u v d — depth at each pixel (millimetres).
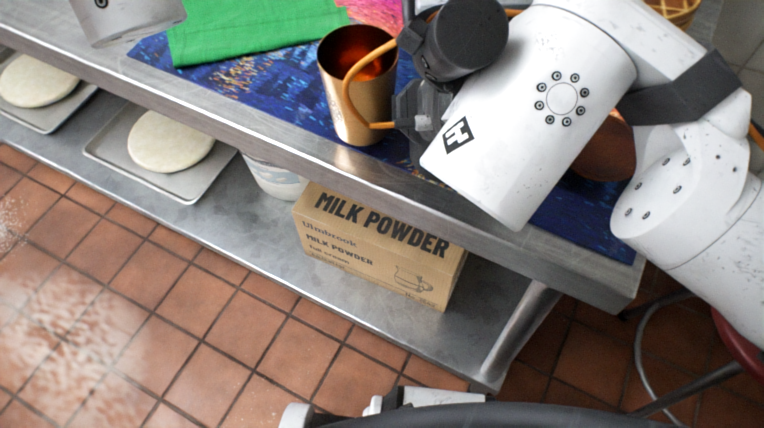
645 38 237
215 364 1283
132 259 1436
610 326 1303
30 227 1497
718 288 263
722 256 251
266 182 1224
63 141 1397
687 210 247
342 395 1237
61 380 1274
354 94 488
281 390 1247
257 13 696
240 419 1217
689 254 257
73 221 1503
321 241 1096
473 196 249
